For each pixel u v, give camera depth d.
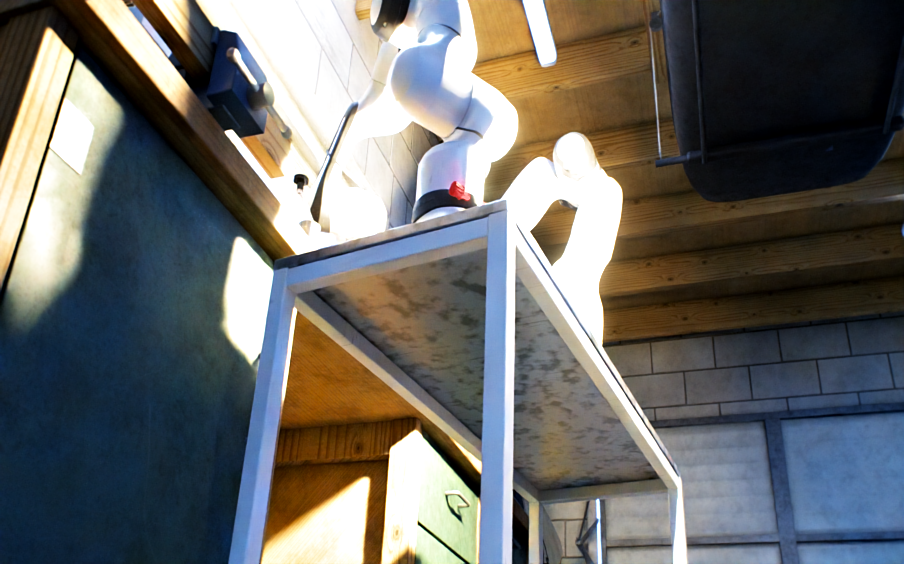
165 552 0.989
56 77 0.885
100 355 0.912
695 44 2.382
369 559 1.826
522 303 1.183
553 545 5.147
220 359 1.138
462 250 1.018
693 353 5.697
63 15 0.905
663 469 1.692
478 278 1.129
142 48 0.964
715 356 5.639
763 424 5.338
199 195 1.125
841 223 4.687
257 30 2.613
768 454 5.251
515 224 1.006
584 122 4.075
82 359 0.885
